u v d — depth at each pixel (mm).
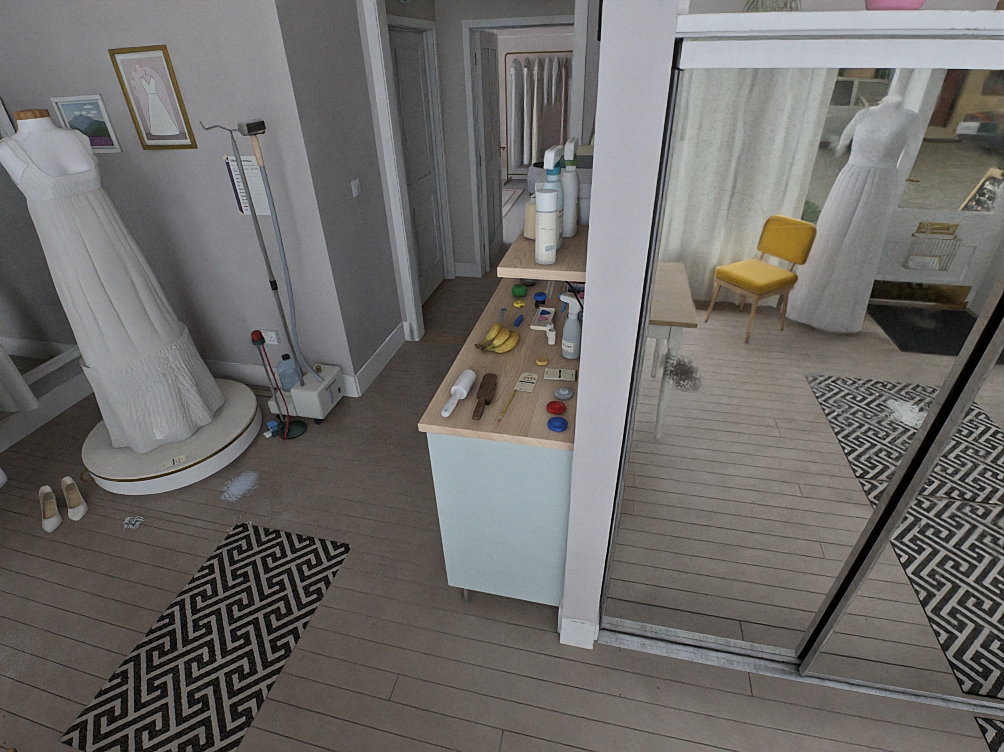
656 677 1696
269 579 2063
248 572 2093
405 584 2034
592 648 1781
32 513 2405
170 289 3071
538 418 1486
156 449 2568
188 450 2555
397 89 3463
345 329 2935
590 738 1545
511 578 1807
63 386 3124
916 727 1521
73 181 2000
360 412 3042
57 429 2983
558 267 1196
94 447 2594
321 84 2453
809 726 1543
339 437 2845
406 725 1592
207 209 2697
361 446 2773
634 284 1036
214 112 2390
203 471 2542
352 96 2743
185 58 2279
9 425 2837
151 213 2796
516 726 1581
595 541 1486
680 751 1504
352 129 2781
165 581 2068
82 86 2470
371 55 2783
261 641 1837
